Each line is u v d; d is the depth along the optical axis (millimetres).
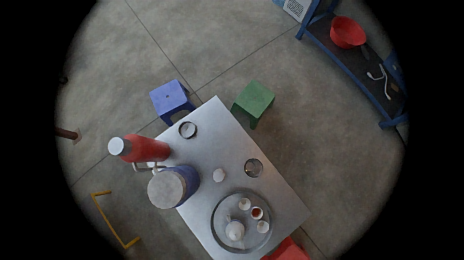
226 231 709
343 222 1163
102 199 1207
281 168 1291
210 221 765
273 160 1308
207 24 1688
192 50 1595
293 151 1328
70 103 1446
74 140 1337
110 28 1706
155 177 595
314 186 1250
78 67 1565
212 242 761
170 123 1310
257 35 1647
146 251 1104
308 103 1443
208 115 944
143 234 1143
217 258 738
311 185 1252
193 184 699
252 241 760
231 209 804
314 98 1456
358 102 1449
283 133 1369
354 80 1367
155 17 1730
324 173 1277
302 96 1461
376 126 1384
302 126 1385
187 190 634
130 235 1135
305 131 1373
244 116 1409
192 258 1101
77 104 1442
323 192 1236
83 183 1236
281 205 812
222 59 1565
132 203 1208
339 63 1398
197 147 894
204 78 1509
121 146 513
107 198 1211
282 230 777
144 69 1538
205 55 1578
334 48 1410
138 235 1139
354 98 1460
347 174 1271
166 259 1092
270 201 818
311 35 1465
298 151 1327
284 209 806
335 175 1271
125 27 1700
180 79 1506
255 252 747
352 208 1192
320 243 1123
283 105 1437
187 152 886
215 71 1529
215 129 921
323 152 1324
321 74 1526
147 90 1476
